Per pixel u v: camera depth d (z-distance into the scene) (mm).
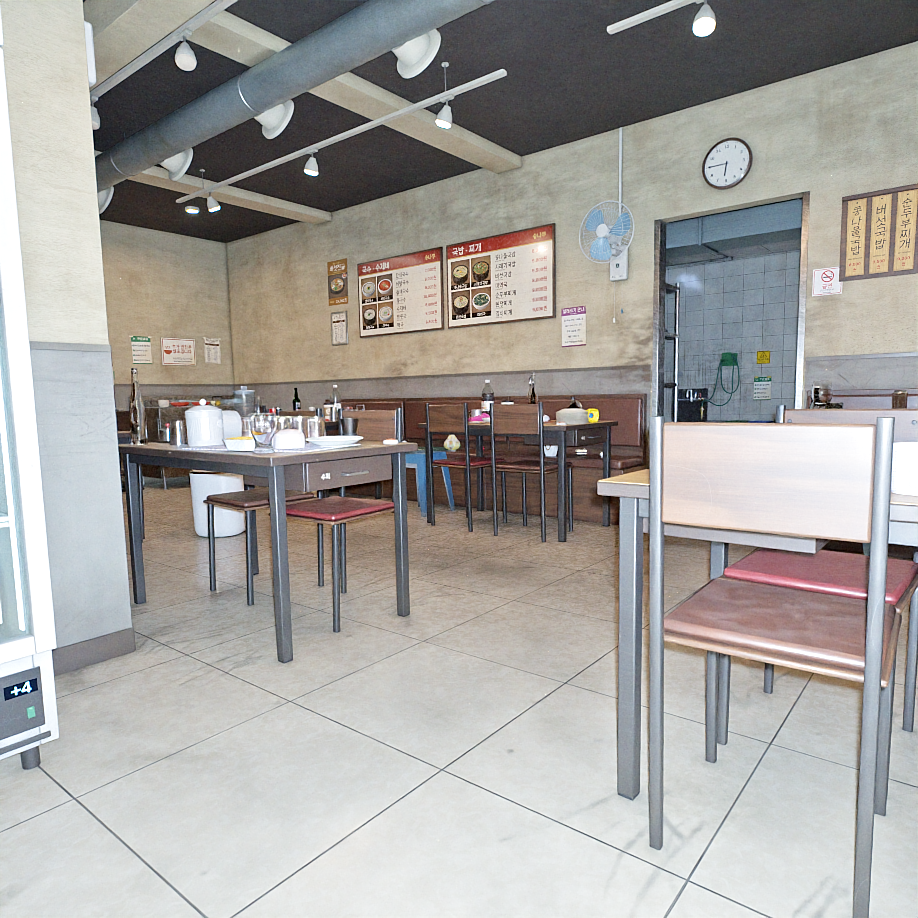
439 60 3658
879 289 3769
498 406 4083
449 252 5674
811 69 3842
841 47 3601
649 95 4138
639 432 4672
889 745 1371
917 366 3689
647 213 4573
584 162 4832
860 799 1062
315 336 6935
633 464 4582
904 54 3592
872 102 3703
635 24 3018
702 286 8774
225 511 4313
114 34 2875
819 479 1038
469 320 5610
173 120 3956
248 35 3252
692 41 3510
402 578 2680
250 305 7609
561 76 3869
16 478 1514
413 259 5940
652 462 1195
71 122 2137
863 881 1076
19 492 1511
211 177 5498
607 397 4838
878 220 3727
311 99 4103
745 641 1182
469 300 5589
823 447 1030
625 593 1413
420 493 4965
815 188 3920
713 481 1137
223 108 3662
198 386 7621
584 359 4988
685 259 8482
